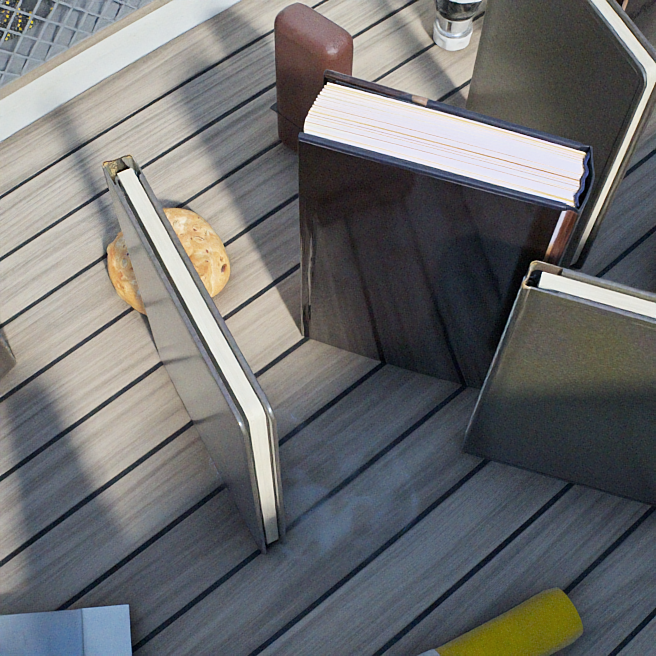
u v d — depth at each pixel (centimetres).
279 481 54.0
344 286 65.6
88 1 76.1
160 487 68.7
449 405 72.0
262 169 81.5
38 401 71.5
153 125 83.5
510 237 55.0
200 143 82.7
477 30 89.4
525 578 66.1
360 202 56.5
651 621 64.8
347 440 70.6
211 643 63.7
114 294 75.8
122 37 88.0
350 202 56.9
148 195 51.7
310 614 64.8
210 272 74.2
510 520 68.0
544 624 61.2
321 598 65.4
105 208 79.5
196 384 55.8
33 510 67.6
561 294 49.0
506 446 67.0
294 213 79.5
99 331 74.4
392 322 67.7
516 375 57.7
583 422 60.3
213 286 74.6
